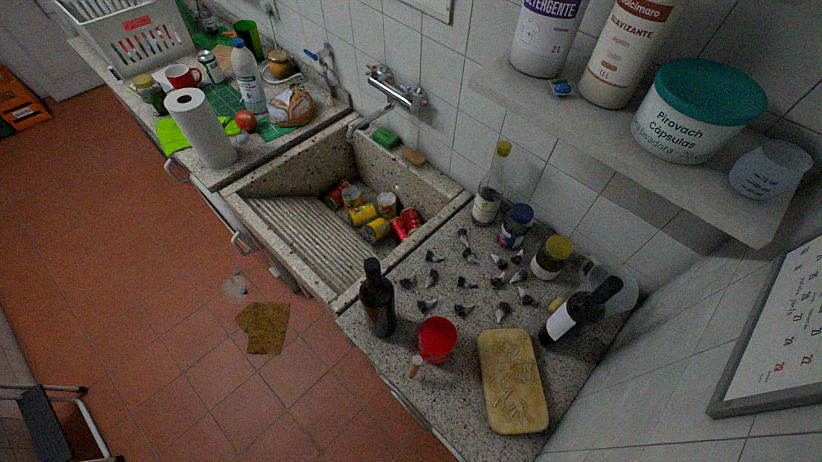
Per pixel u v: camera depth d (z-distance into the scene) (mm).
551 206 970
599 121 560
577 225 948
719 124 444
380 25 1004
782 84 506
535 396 797
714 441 326
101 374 1670
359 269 1172
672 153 501
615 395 622
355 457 1518
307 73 1449
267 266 2002
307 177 1370
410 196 1353
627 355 721
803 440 250
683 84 473
